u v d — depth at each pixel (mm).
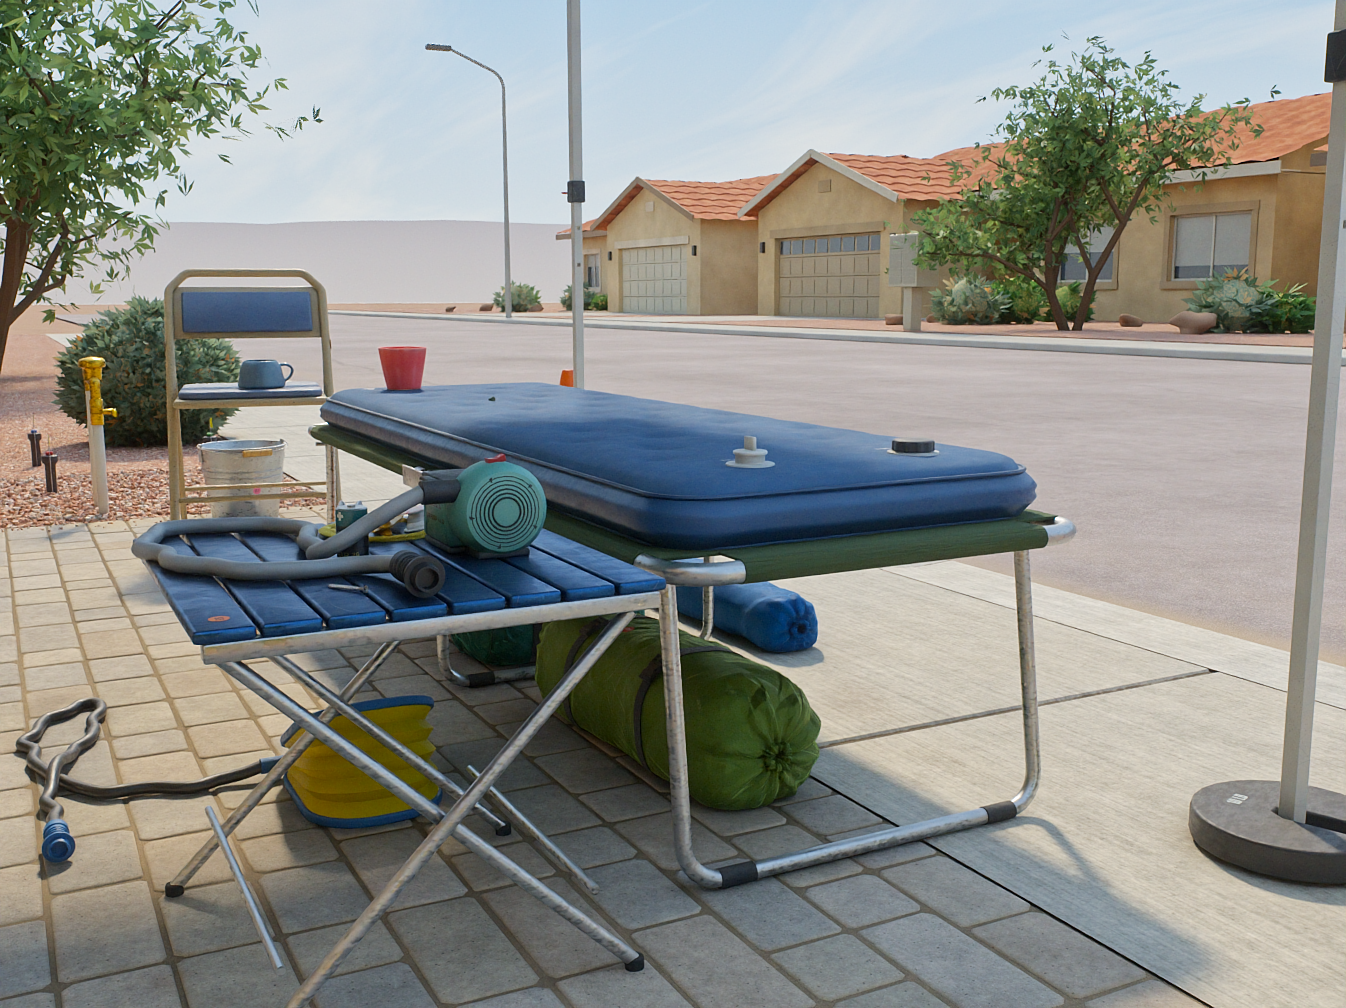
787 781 1850
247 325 3788
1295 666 1682
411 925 1520
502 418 2304
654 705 1921
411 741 1846
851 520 1625
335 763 1797
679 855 1578
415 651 2688
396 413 2564
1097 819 1819
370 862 1689
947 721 2250
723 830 1785
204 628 1127
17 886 1623
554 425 2178
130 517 4305
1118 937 1486
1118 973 1407
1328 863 1597
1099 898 1581
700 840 1754
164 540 1533
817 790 1929
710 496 1547
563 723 2242
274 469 4197
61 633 2842
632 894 1597
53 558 3665
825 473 1642
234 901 1581
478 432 2160
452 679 2411
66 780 1929
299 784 1898
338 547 1363
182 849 1729
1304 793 1704
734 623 2759
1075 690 2410
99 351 6244
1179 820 1815
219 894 1599
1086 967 1420
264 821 1820
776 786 1842
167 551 1370
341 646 1174
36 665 2598
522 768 2024
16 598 3174
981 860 1688
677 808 1575
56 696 2393
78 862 1690
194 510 4446
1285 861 1611
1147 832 1775
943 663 2588
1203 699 2355
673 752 1572
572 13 3503
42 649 2713
